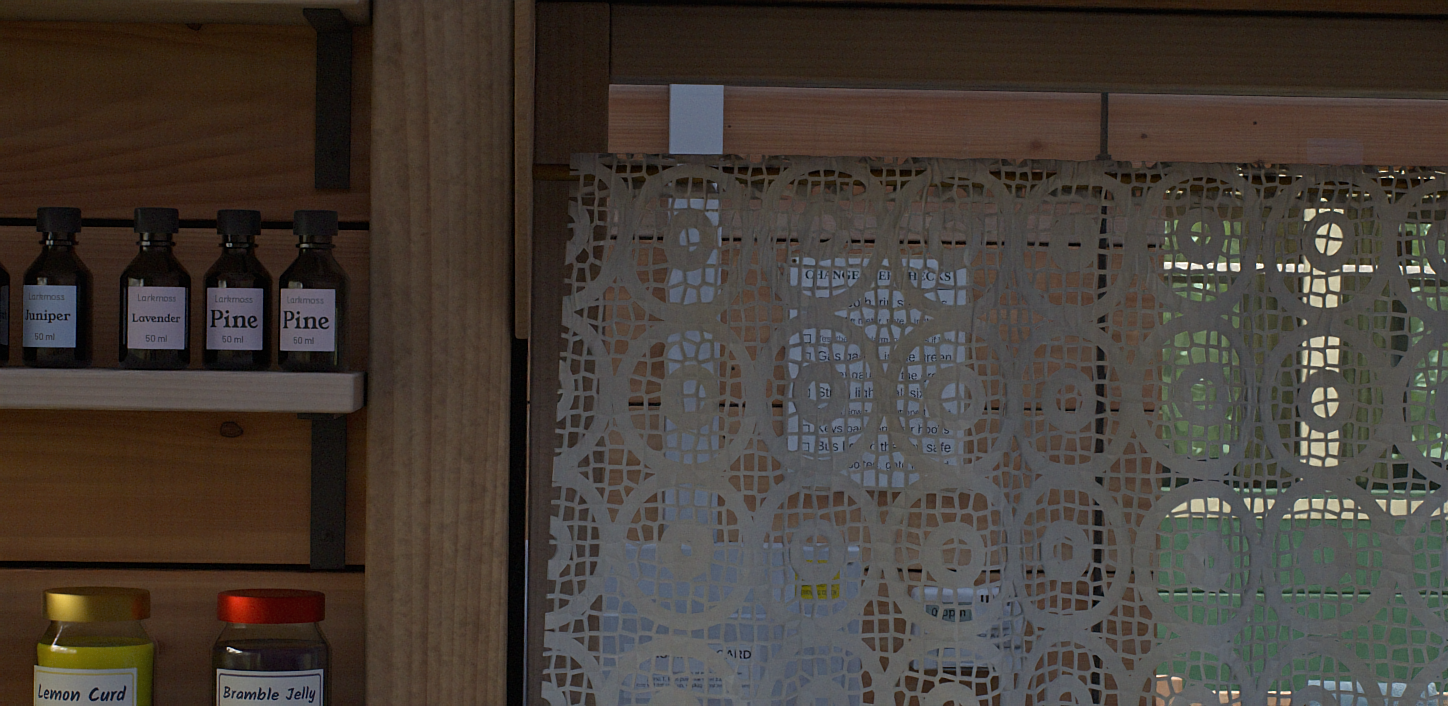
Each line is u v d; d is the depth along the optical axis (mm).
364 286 1928
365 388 1898
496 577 1882
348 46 1919
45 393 1782
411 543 1879
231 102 1923
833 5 1987
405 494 1879
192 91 1922
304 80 1925
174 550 1923
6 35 1916
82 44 1918
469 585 1881
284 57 1925
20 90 1917
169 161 1922
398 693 1880
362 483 1929
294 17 1868
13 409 1918
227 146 1923
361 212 1928
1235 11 1986
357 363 1928
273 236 1925
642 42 1964
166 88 1921
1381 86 1987
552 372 1963
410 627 1880
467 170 1879
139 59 1920
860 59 1971
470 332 1880
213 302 1844
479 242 1880
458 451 1880
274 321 1925
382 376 1878
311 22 1851
